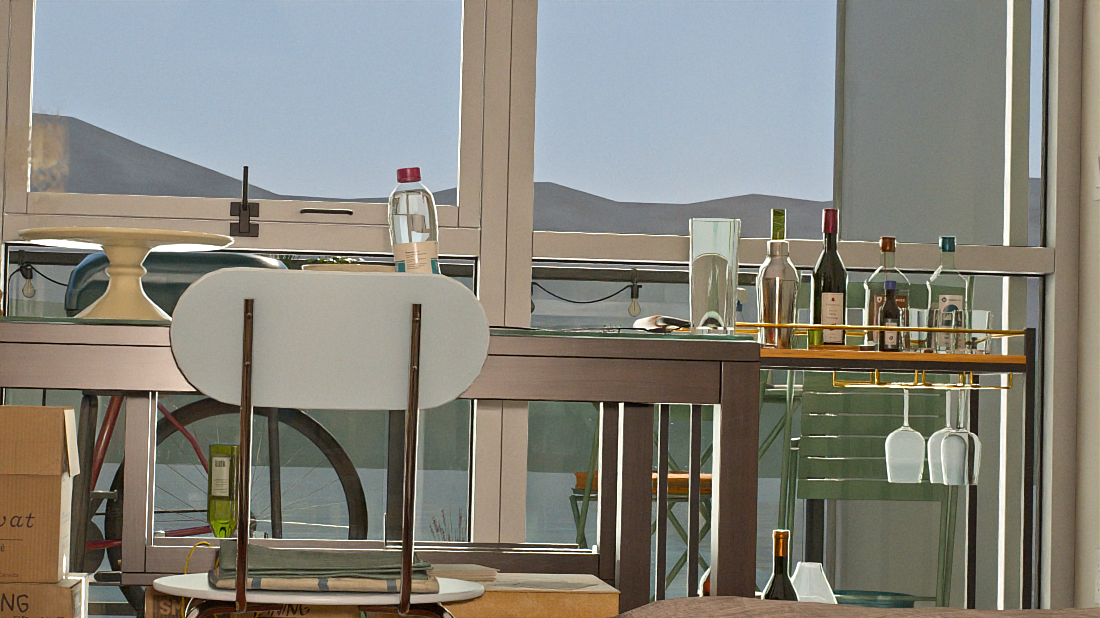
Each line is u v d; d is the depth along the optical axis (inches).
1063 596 209.64
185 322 111.41
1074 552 209.91
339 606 186.77
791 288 195.28
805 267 210.74
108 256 126.90
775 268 195.16
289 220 203.24
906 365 189.35
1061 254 210.76
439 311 112.05
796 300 196.23
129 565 184.21
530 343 122.20
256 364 111.17
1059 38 211.46
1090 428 206.94
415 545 198.88
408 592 113.15
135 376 120.05
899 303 200.77
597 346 122.59
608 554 188.42
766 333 195.40
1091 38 209.49
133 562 184.26
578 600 141.98
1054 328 210.45
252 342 110.40
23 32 201.31
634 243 206.59
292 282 110.58
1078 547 209.11
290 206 203.29
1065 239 210.85
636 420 156.46
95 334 119.75
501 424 204.65
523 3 206.18
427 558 186.93
